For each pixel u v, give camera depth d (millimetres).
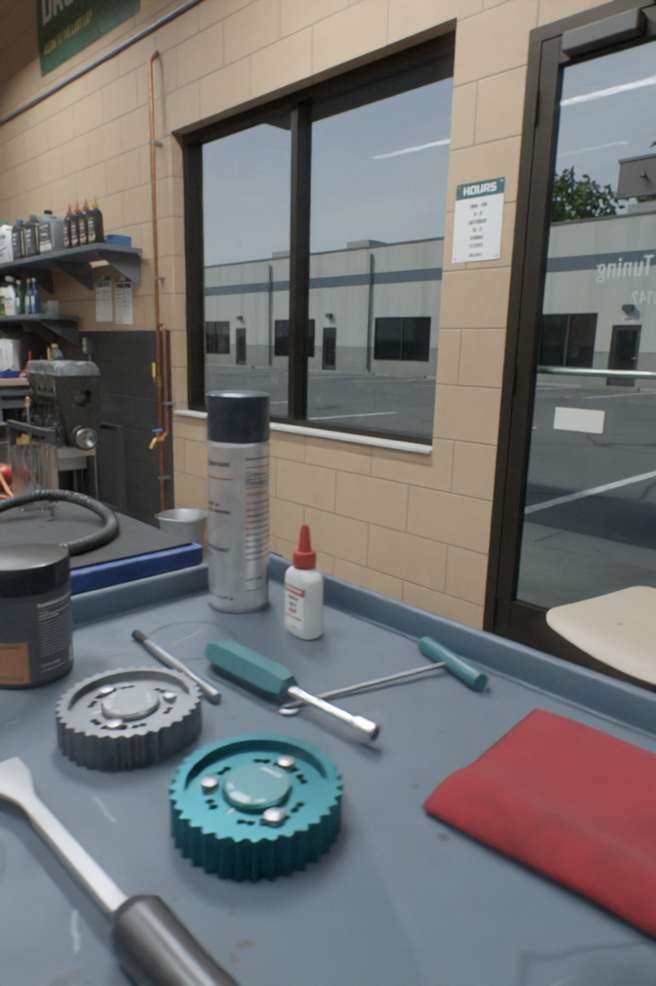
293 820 373
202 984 269
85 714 475
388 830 394
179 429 3823
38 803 390
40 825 372
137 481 4267
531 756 458
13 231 4442
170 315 3734
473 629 608
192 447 3749
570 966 309
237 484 677
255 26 2935
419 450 2560
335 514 2976
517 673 575
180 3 3298
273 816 369
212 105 3223
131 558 832
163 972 277
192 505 3829
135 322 4023
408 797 423
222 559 697
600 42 1879
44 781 432
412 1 2345
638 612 1565
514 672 577
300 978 301
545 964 310
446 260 2384
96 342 4425
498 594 2412
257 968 305
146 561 835
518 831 375
